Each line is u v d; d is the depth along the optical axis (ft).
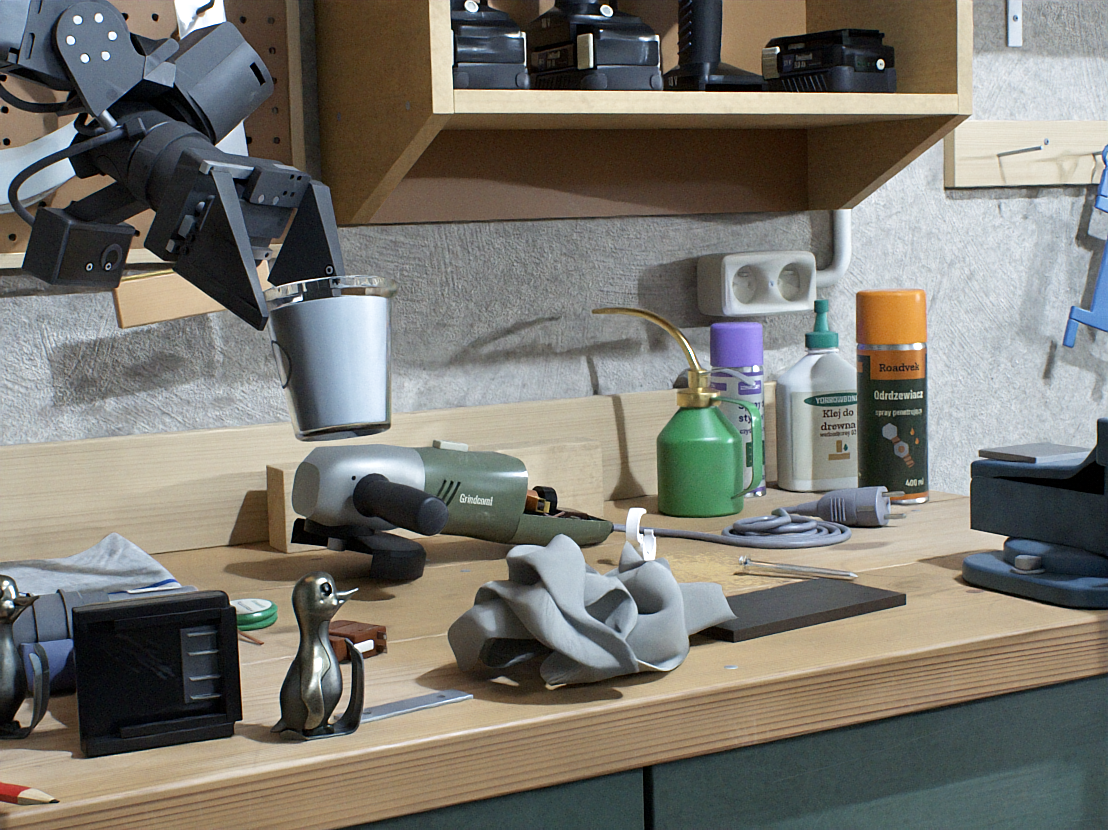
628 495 5.728
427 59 4.544
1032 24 6.503
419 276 5.402
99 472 4.898
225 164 3.796
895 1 5.575
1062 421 6.724
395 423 5.315
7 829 2.796
